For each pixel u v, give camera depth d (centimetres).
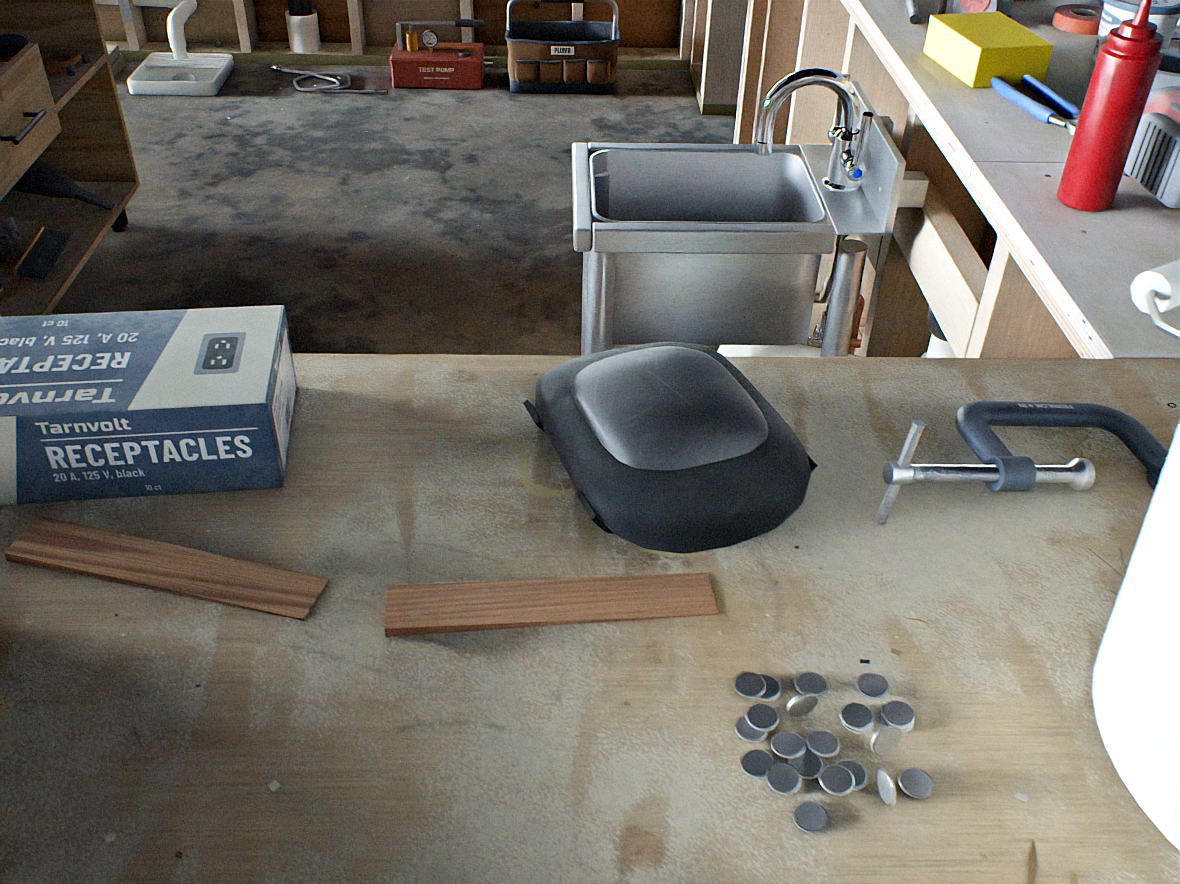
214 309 81.5
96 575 69.3
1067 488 78.7
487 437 81.9
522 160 353.6
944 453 81.6
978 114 134.9
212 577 69.4
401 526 74.0
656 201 177.0
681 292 159.4
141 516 74.2
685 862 55.0
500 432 82.4
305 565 70.9
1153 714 55.7
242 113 378.8
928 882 54.5
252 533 73.1
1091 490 78.6
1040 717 62.6
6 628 66.2
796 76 152.8
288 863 54.5
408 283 290.2
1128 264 105.4
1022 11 168.4
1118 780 59.4
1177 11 142.1
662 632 67.0
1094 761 60.3
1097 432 84.1
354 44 414.1
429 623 66.3
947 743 61.0
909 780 58.8
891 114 198.3
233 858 54.6
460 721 61.5
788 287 159.3
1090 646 66.9
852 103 154.8
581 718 61.8
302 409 84.1
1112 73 106.1
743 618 68.0
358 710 61.9
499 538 73.3
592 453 74.4
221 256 299.3
